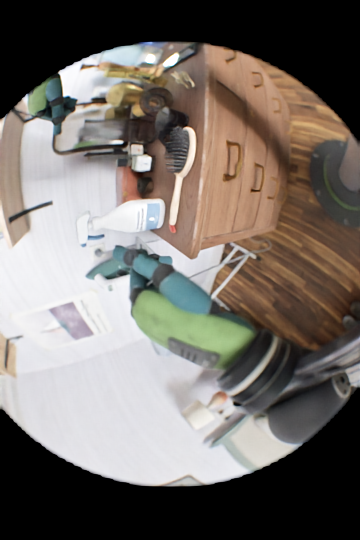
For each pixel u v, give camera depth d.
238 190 0.303
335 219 0.327
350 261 0.289
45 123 0.141
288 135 0.303
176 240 0.335
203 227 0.286
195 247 0.294
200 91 0.102
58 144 0.216
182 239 0.313
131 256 0.114
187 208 0.266
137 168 0.294
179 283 0.094
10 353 0.307
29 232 0.349
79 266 0.585
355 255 0.249
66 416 0.361
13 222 0.219
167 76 0.109
